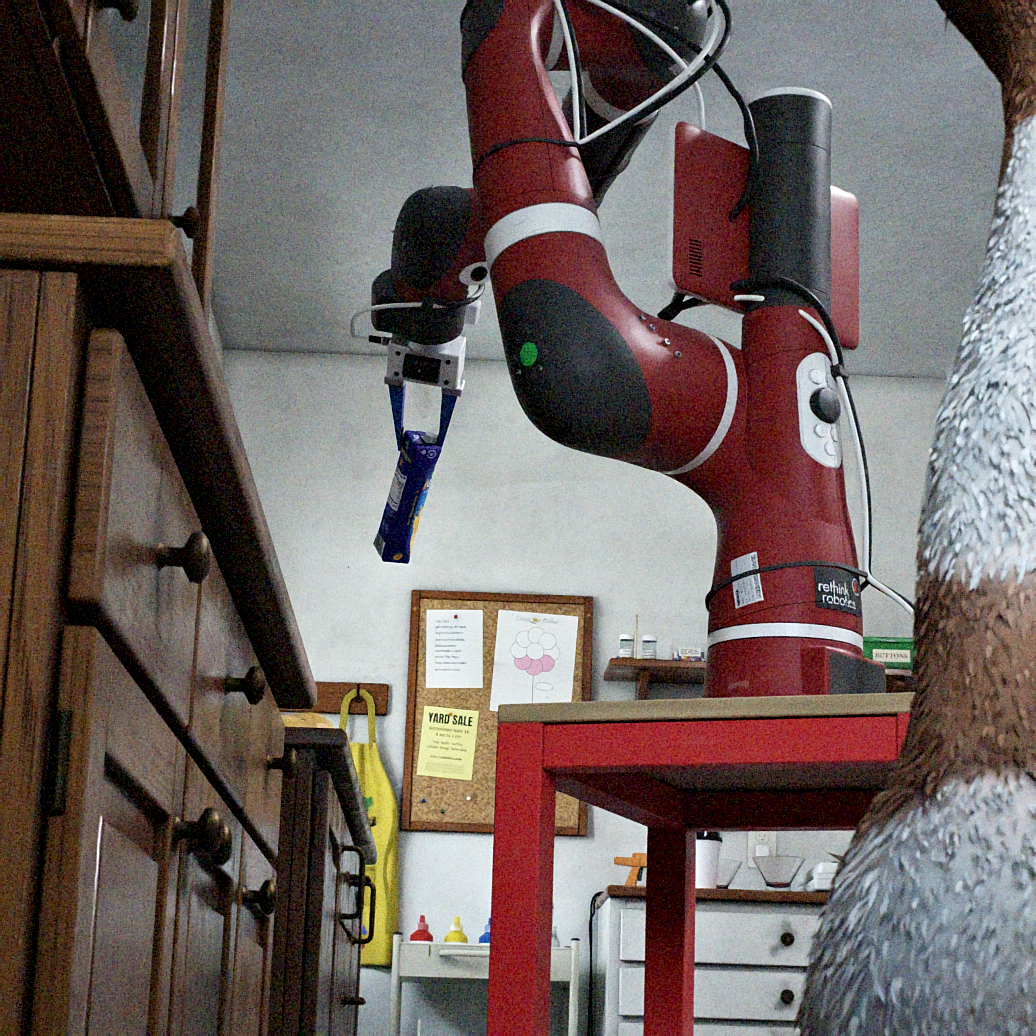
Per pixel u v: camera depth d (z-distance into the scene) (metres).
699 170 2.084
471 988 5.599
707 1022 5.209
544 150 2.069
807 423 2.040
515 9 2.143
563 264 2.012
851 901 0.699
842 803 2.180
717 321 5.632
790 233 2.089
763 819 2.202
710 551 5.886
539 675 5.778
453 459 5.918
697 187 2.079
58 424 1.155
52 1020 1.112
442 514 5.882
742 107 2.097
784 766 1.798
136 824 1.404
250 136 4.622
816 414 2.046
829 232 2.117
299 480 5.889
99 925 1.221
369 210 4.992
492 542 5.870
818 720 1.779
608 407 1.982
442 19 4.092
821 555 1.997
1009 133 0.787
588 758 1.835
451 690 5.762
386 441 5.923
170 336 1.275
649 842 2.232
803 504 2.016
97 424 1.185
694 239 2.065
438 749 5.724
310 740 2.818
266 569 1.850
